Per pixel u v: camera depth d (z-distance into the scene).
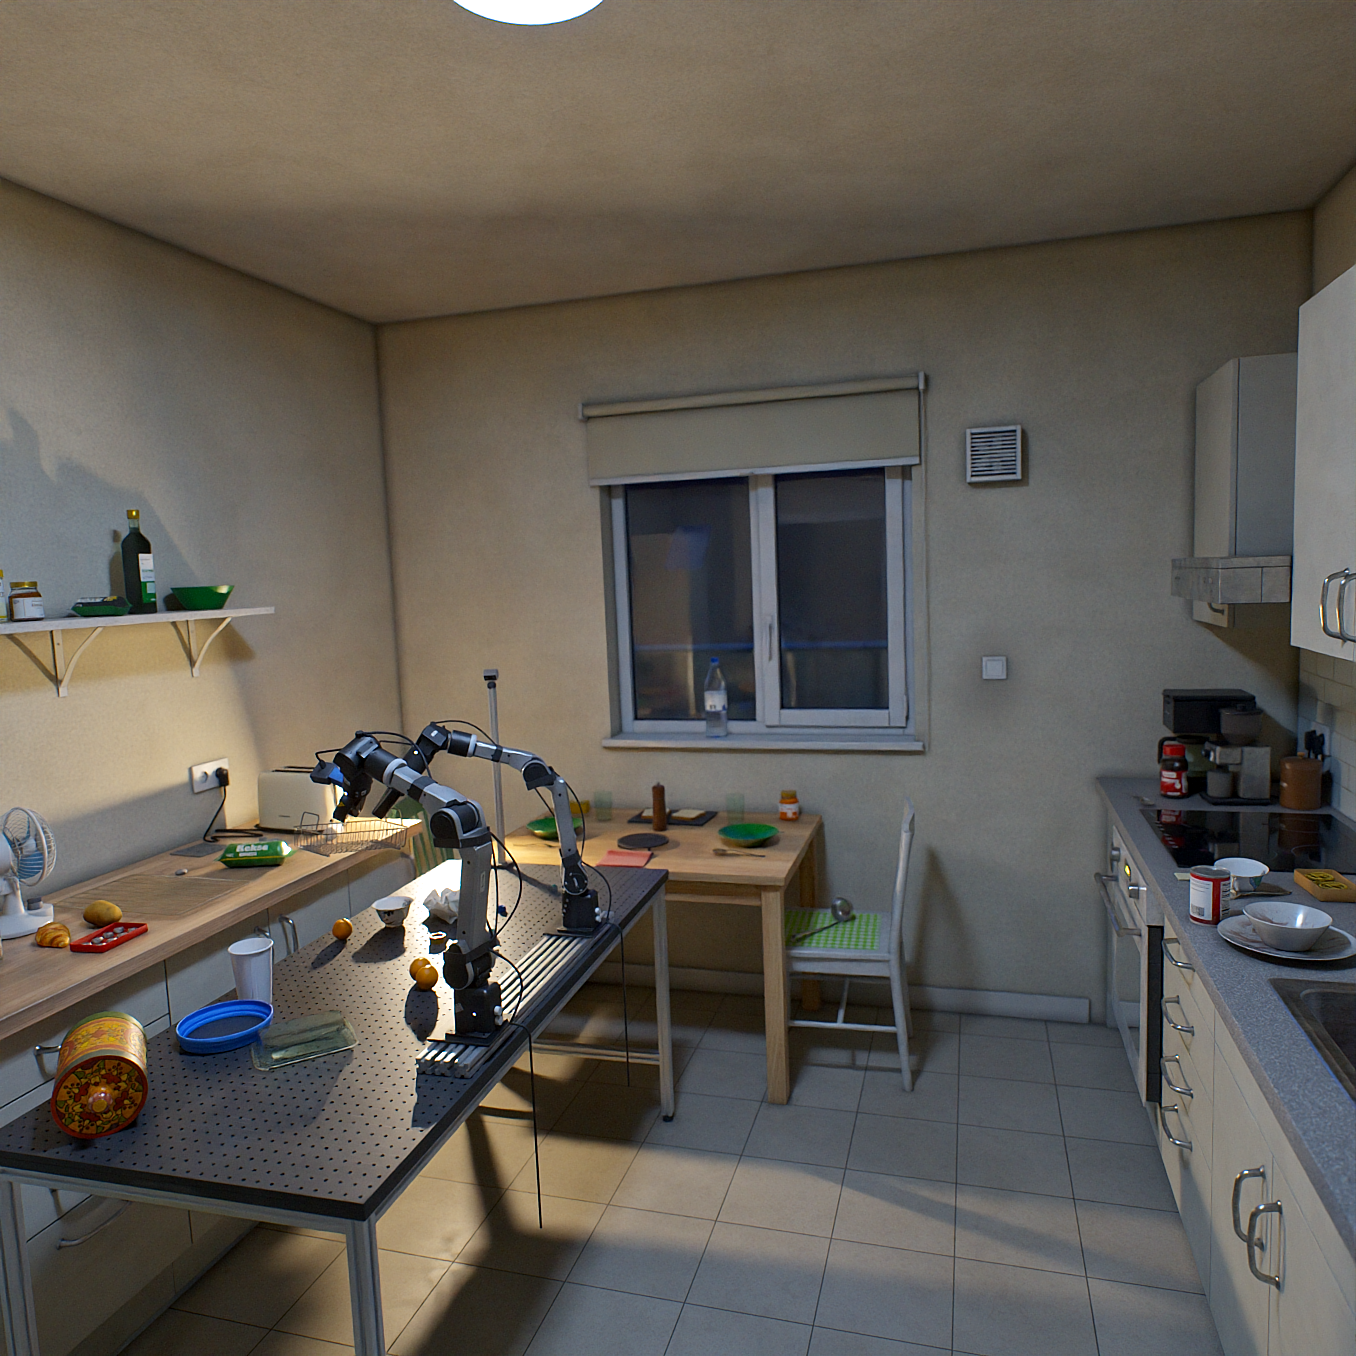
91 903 2.466
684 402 3.718
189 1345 2.238
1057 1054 3.390
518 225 3.010
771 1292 2.330
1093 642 3.466
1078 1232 2.494
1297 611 2.275
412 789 1.890
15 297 2.555
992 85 2.240
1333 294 2.034
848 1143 2.917
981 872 3.662
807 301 3.606
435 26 1.912
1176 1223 2.513
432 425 4.080
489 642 4.119
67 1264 2.027
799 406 3.639
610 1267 2.435
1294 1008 1.680
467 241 3.134
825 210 2.986
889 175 2.736
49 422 2.647
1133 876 2.679
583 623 3.992
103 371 2.813
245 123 2.280
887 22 1.961
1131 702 3.453
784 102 2.282
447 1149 2.968
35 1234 1.959
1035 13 1.950
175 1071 1.869
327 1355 2.193
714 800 3.921
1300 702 3.278
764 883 3.053
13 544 2.544
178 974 2.316
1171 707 3.236
